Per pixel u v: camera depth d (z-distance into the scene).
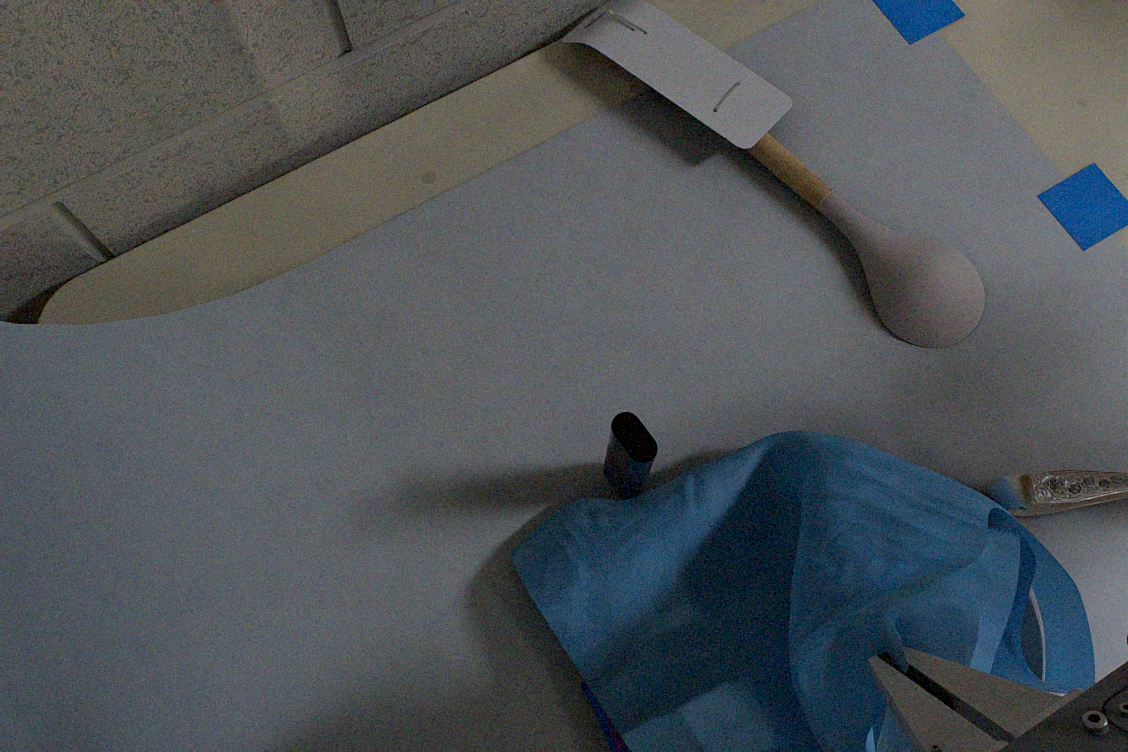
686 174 0.658
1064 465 0.593
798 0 0.706
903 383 0.610
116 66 0.528
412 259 0.638
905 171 0.659
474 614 0.563
